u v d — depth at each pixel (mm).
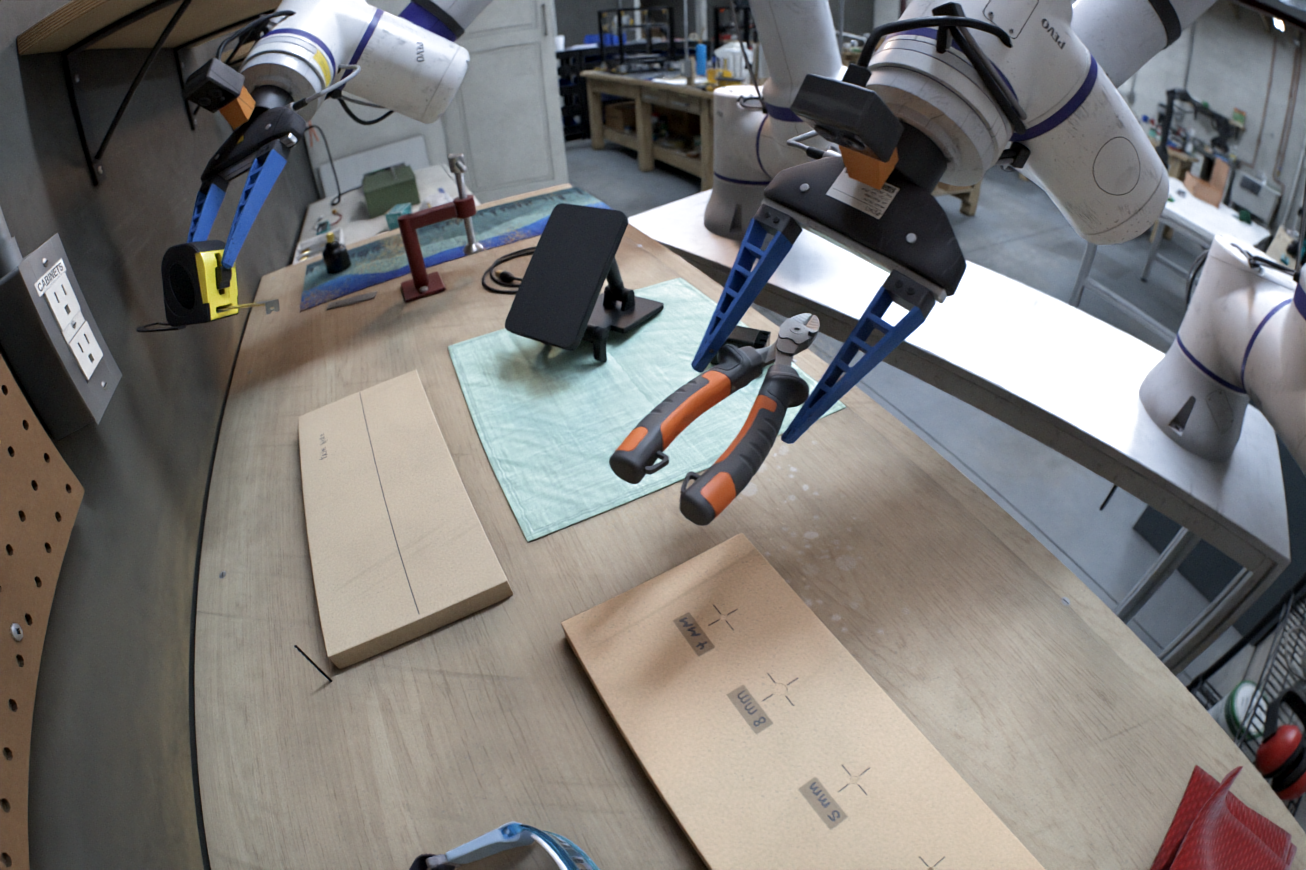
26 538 158
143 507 327
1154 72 3951
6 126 162
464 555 382
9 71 149
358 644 324
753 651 320
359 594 354
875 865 212
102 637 218
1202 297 512
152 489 351
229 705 293
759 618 337
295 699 305
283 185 1276
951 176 296
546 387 559
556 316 530
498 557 404
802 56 698
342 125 1864
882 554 390
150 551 318
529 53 1990
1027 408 669
